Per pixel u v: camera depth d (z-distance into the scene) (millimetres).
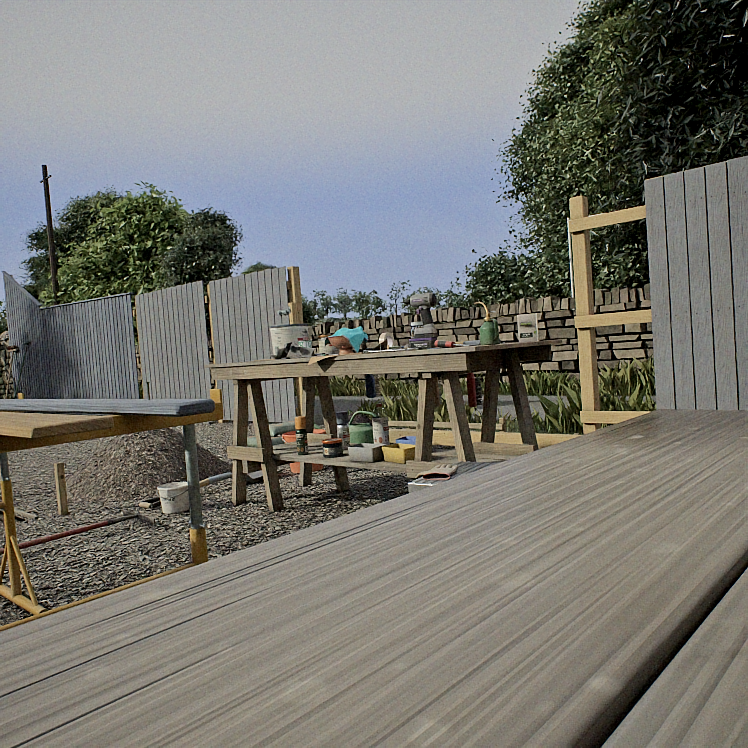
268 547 180
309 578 153
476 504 211
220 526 3137
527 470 260
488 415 2998
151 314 9266
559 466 263
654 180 4340
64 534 3008
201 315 8389
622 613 121
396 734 89
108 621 136
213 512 3459
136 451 4279
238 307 7824
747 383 4058
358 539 182
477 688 99
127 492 3988
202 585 153
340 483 3727
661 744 82
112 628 132
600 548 159
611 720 92
